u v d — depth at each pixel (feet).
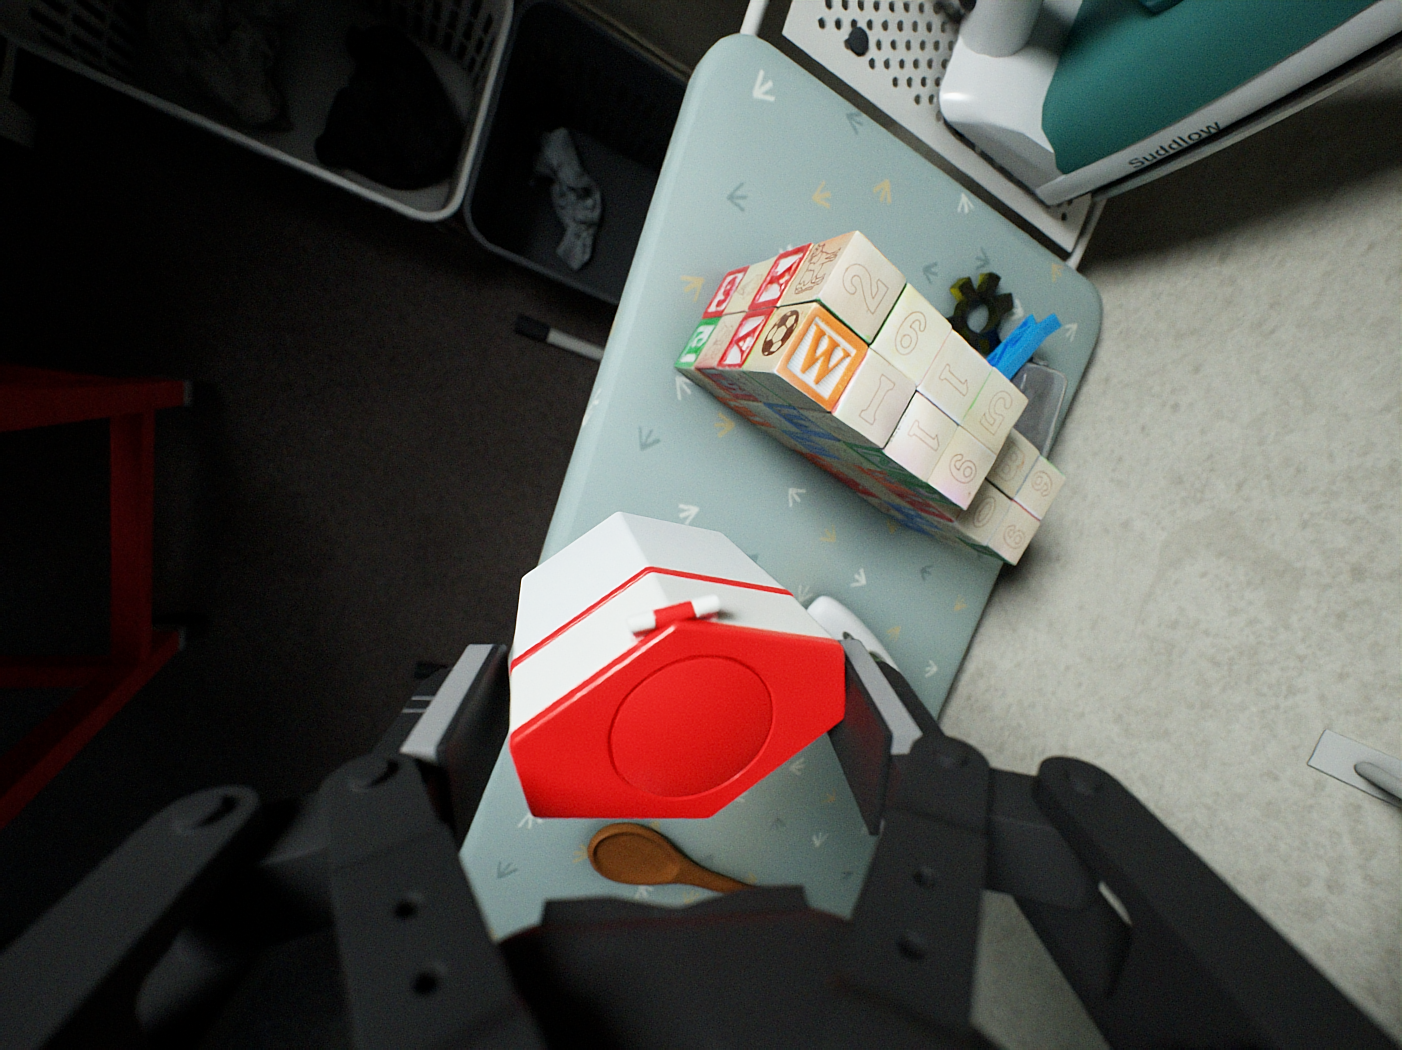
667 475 1.124
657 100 2.920
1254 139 1.376
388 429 3.370
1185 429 1.352
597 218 3.402
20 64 2.493
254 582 3.302
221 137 2.792
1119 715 1.325
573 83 3.195
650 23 2.626
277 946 0.272
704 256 1.047
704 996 0.193
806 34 1.088
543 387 3.642
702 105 0.982
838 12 1.101
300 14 2.782
